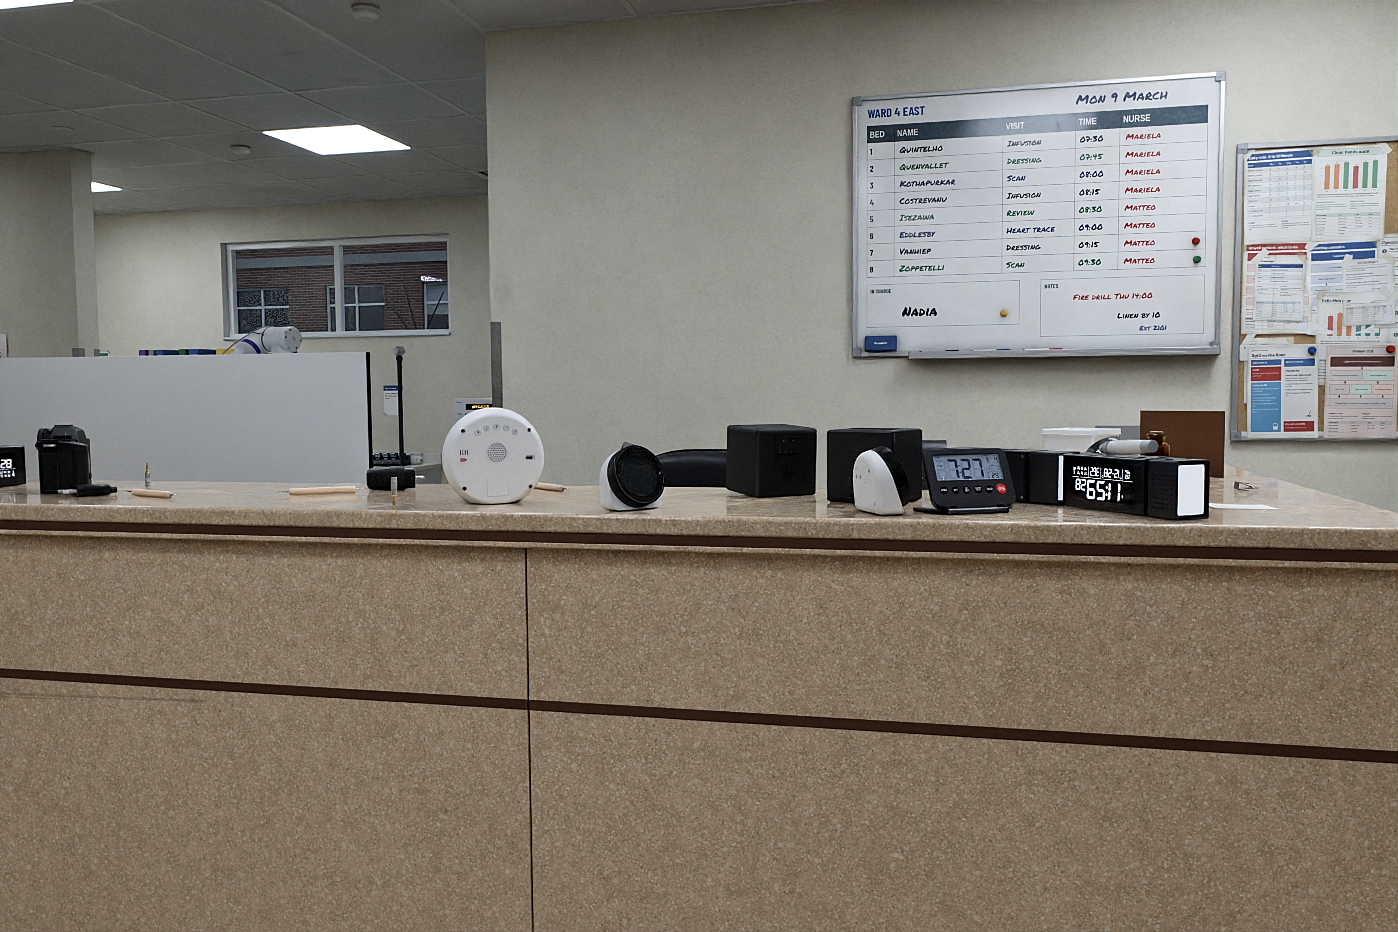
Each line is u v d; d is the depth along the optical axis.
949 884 1.337
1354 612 1.215
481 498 1.519
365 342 7.859
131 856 1.609
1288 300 3.598
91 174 6.232
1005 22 3.759
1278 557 1.212
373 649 1.497
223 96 5.077
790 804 1.376
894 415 3.930
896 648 1.333
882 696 1.341
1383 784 1.219
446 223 7.658
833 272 3.947
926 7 3.815
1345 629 1.218
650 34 4.044
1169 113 3.647
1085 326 3.750
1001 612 1.302
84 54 4.441
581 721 1.434
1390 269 3.524
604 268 4.142
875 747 1.347
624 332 4.140
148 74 4.722
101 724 1.607
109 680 1.598
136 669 1.587
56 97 5.070
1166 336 3.693
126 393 4.463
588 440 4.200
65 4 3.866
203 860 1.581
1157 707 1.269
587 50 4.103
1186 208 3.654
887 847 1.351
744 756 1.386
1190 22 3.627
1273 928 1.255
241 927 1.574
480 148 6.190
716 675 1.388
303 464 4.324
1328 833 1.235
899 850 1.348
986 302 3.820
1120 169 3.693
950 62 3.809
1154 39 3.655
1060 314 3.766
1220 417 1.870
